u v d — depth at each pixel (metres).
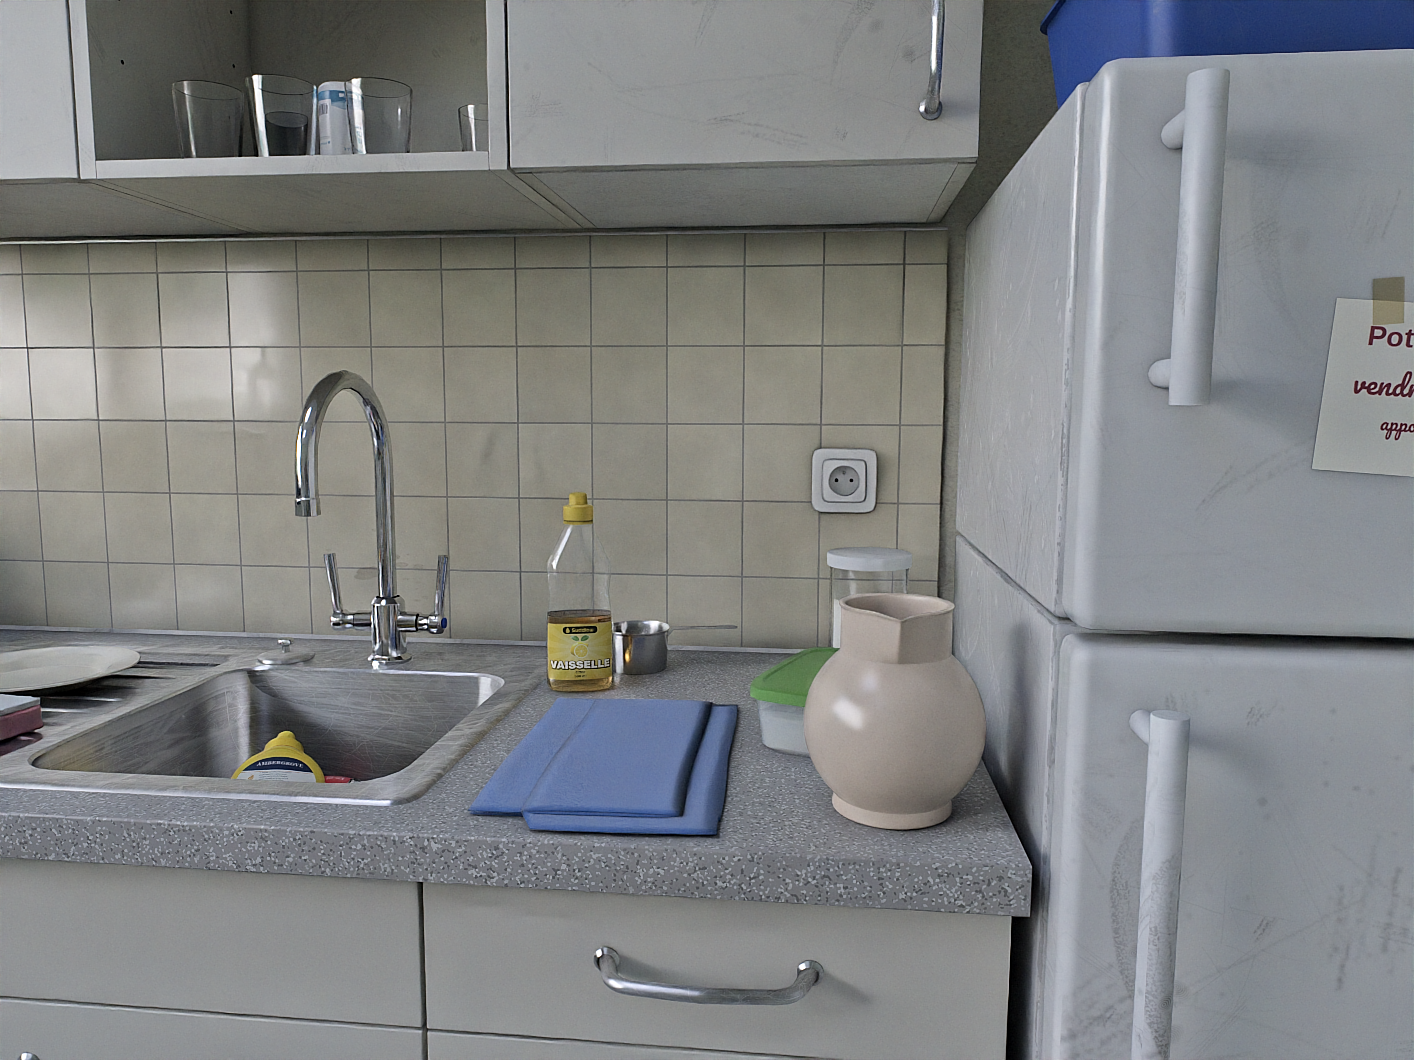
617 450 1.330
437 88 1.279
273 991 0.833
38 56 1.023
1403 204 0.609
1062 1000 0.693
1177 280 0.580
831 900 0.729
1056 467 0.722
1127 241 0.629
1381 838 0.653
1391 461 0.626
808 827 0.775
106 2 1.040
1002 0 1.223
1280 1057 0.677
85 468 1.417
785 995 0.742
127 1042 0.854
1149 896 0.617
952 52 0.926
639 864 0.742
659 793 0.824
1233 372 0.631
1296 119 0.610
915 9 0.925
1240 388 0.632
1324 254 0.617
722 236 1.283
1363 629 0.641
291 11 1.289
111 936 0.844
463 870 0.758
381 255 1.335
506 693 1.131
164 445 1.400
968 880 0.716
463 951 0.810
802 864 0.728
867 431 1.291
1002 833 0.766
